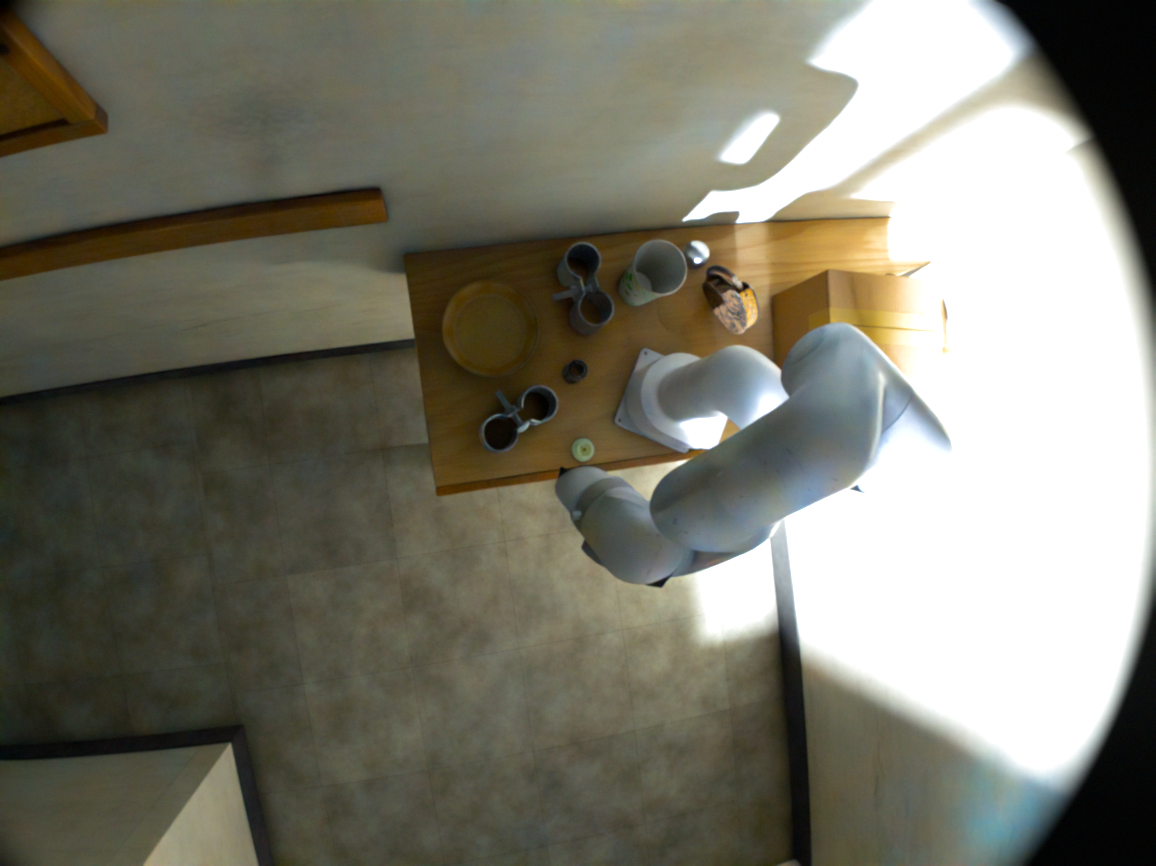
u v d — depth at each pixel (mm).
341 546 1578
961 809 1028
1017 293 832
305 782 1557
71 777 1282
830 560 1435
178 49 376
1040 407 821
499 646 1621
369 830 1574
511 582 1628
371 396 1593
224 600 1542
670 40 450
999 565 931
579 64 473
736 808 1693
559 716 1637
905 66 500
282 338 1305
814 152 690
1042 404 817
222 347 1300
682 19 424
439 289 880
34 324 897
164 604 1524
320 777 1562
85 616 1498
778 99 557
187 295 910
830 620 1459
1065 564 797
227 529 1546
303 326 1227
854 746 1391
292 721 1556
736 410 656
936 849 1094
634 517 561
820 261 950
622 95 529
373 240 810
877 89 544
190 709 1526
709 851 1683
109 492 1512
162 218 623
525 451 891
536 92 508
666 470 1681
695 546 502
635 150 645
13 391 1356
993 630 952
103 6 315
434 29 407
